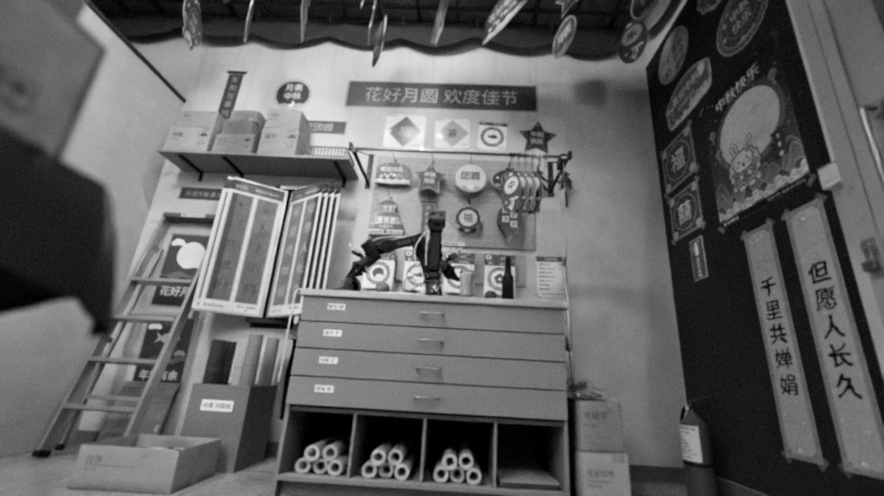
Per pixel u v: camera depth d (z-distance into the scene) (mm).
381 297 1689
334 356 1628
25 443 1930
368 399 1574
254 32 2982
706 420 2018
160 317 2156
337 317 1679
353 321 1673
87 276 488
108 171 2303
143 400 1943
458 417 1577
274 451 2149
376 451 1552
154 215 2607
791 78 1593
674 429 2165
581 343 2315
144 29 3024
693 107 2275
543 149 2728
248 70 2977
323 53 3020
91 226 495
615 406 1563
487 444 1823
